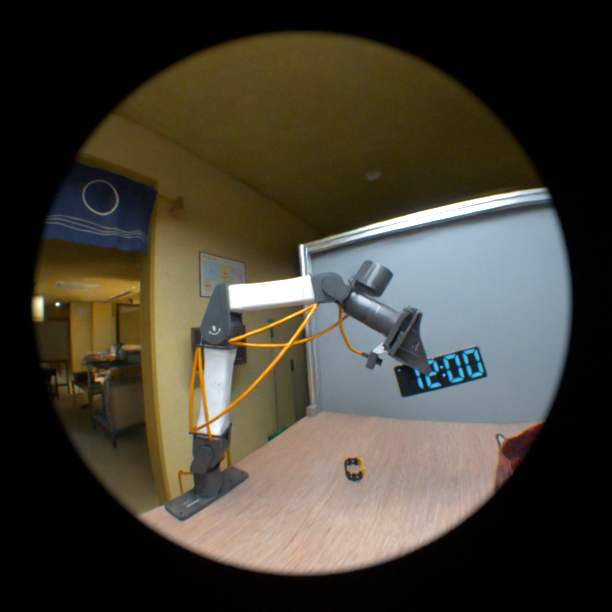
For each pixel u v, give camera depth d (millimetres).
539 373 610
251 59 973
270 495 476
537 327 624
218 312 475
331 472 550
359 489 474
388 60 992
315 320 1027
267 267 2213
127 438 2372
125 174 1207
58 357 4100
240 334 542
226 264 1784
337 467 569
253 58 969
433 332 790
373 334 899
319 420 891
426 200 2561
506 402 657
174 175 1468
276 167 1879
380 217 2972
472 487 407
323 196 2389
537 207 623
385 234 880
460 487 419
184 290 1468
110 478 1542
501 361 675
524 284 649
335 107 1326
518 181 2079
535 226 630
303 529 372
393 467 540
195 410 1426
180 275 1455
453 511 354
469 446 572
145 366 1274
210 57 917
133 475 1658
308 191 2277
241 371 1796
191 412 463
